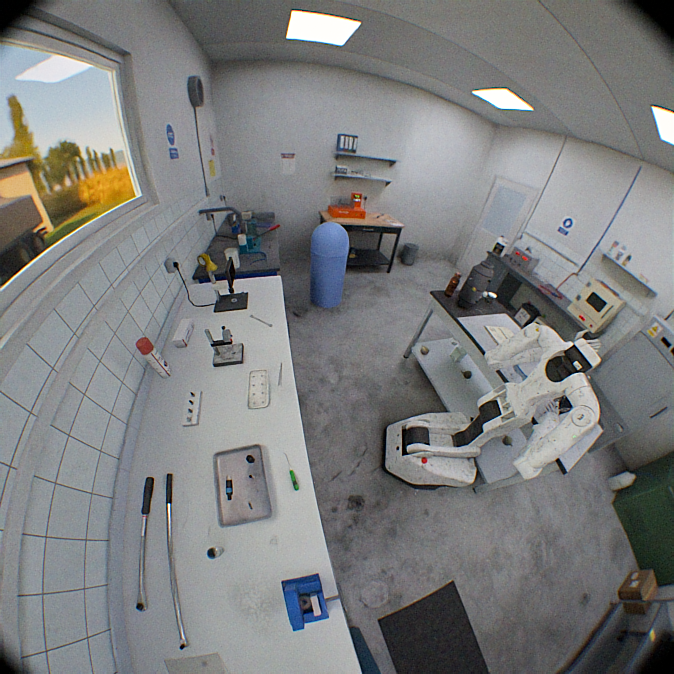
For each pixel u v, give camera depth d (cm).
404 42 97.4
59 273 42.1
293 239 347.9
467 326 142.3
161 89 70.2
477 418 109.3
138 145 72.3
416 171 297.9
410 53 113.8
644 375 101.1
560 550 95.6
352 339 245.5
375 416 182.2
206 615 34.5
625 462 138.8
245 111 189.5
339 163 270.8
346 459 155.0
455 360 205.8
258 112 194.7
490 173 292.6
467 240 388.5
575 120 103.9
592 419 45.1
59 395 36.9
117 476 52.4
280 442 77.1
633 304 136.7
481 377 197.6
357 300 300.9
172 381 88.7
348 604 87.7
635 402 108.6
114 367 65.1
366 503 133.7
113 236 64.0
